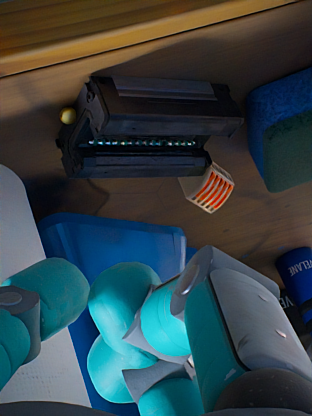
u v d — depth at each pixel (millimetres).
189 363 196
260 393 112
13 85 326
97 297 193
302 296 591
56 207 424
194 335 142
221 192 449
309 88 383
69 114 345
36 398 301
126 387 198
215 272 154
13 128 351
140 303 191
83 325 433
